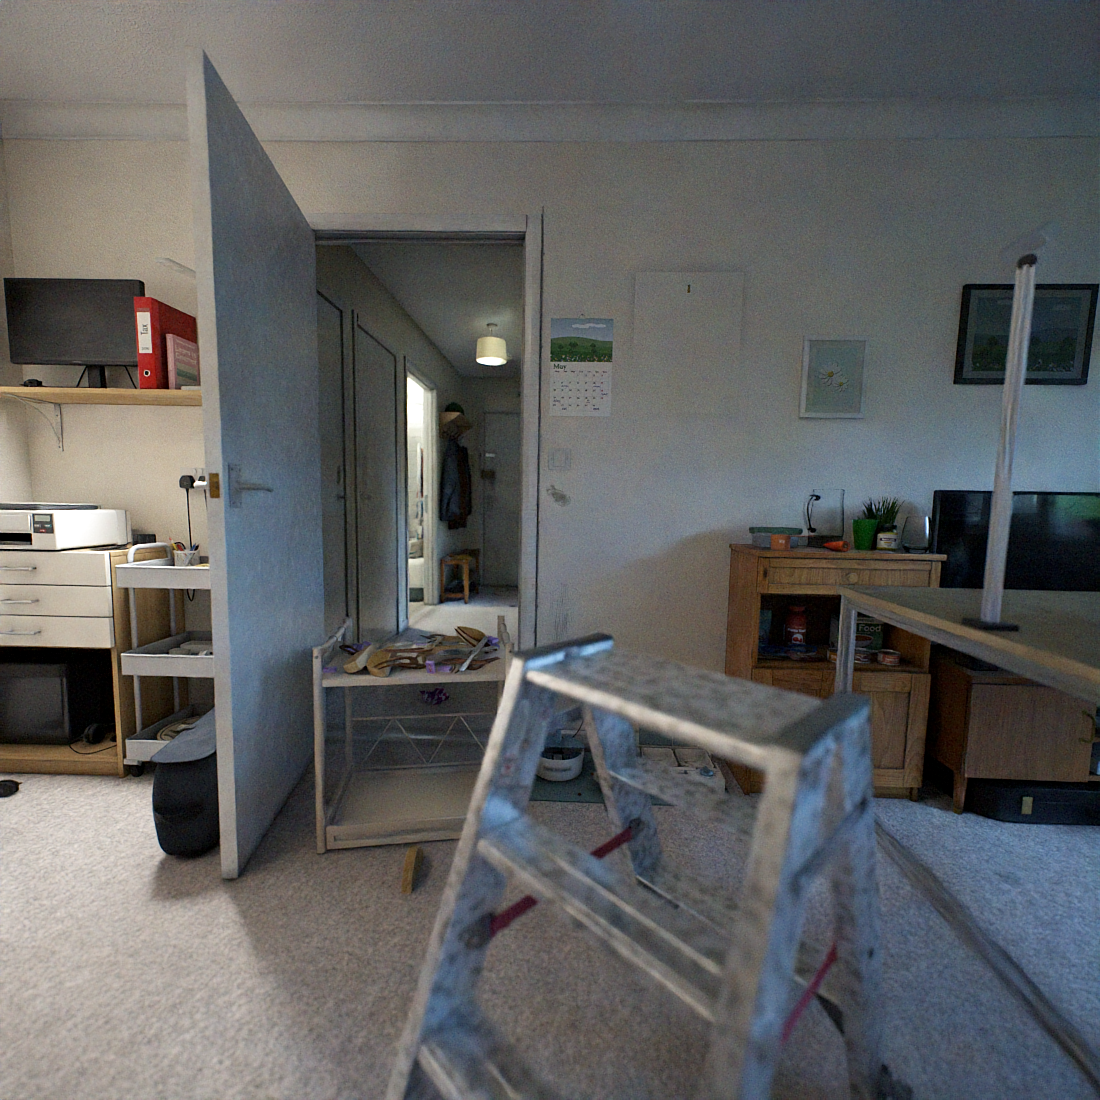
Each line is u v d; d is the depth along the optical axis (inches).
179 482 82.12
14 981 43.78
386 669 58.97
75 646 72.31
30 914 50.65
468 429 229.59
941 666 71.71
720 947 22.46
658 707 25.33
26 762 75.48
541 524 83.20
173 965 45.35
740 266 78.60
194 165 48.45
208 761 57.85
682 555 82.93
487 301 148.86
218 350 50.35
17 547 70.61
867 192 77.09
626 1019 41.26
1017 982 35.53
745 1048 18.34
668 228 78.43
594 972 45.27
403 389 156.97
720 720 23.95
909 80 69.95
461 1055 27.19
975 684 66.46
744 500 81.81
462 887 28.90
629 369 80.52
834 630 78.97
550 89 72.29
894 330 78.75
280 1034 39.69
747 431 80.82
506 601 210.83
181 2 61.03
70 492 85.20
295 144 79.06
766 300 78.94
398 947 47.42
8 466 81.78
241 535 55.38
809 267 78.30
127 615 74.65
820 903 53.66
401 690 110.66
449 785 72.51
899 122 75.56
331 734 89.23
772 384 80.04
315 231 80.12
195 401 78.88
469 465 228.82
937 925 51.25
